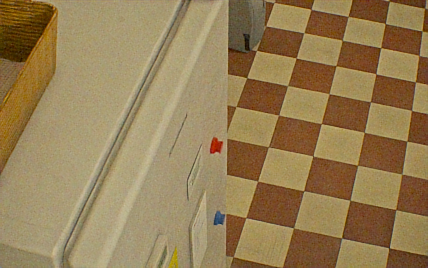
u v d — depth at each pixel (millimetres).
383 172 3413
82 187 1033
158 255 1173
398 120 3622
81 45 1223
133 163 1066
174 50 1218
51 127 1106
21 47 1188
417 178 3386
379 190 3345
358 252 3132
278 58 3911
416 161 3452
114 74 1178
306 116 3643
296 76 3823
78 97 1146
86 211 1026
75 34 1241
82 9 1284
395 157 3470
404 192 3335
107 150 1086
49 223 993
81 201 1022
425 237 3173
